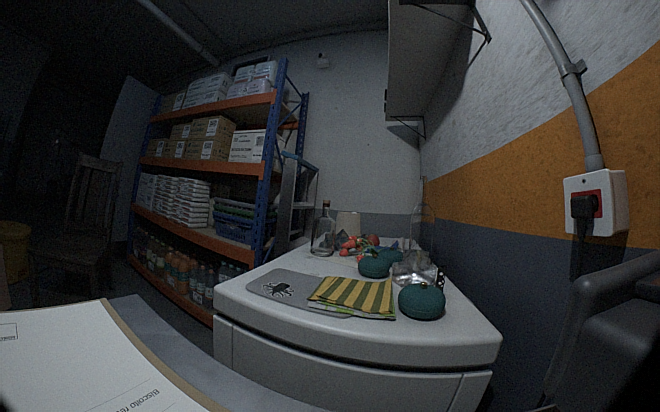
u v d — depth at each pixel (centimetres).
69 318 6.7
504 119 32.2
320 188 145.2
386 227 121.6
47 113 219.9
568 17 10.2
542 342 9.8
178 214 125.8
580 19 8.4
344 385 19.4
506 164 31.7
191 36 202.7
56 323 5.3
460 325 20.0
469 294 37.7
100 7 126.7
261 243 98.4
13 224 45.7
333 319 26.5
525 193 24.6
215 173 180.4
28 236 52.1
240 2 159.3
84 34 156.9
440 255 67.9
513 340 15.8
